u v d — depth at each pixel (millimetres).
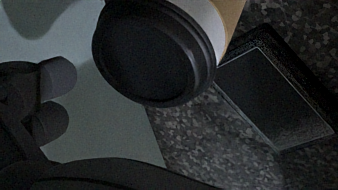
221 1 292
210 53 278
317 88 382
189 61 272
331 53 368
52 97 161
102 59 298
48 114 171
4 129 115
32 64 157
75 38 400
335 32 357
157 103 302
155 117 491
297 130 401
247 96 400
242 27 385
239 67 385
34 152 107
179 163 521
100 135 438
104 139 443
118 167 91
